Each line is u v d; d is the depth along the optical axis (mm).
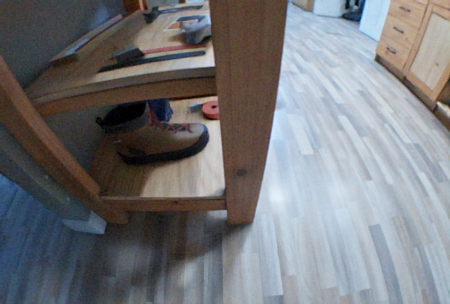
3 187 818
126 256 600
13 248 588
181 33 422
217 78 255
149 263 585
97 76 306
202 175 555
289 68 1386
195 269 570
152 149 546
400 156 784
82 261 582
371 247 547
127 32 510
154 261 590
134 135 491
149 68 297
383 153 806
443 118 906
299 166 801
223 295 513
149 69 295
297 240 605
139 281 545
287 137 914
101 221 654
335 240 586
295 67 1396
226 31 206
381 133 894
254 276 544
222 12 189
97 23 633
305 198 703
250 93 273
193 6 700
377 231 579
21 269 533
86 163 617
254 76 253
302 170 787
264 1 178
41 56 395
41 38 382
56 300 477
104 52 401
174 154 575
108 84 295
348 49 1701
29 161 378
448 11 603
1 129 296
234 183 455
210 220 679
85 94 304
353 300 449
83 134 605
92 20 598
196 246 620
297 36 1932
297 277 527
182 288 531
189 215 696
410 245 516
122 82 294
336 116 998
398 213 606
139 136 499
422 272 441
